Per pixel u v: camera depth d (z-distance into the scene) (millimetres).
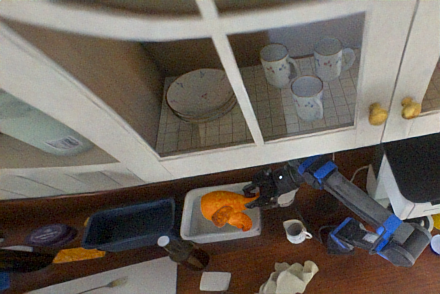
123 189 1013
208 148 485
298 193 1063
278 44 579
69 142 524
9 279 974
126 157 454
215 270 931
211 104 558
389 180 747
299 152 516
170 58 624
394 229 553
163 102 607
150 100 566
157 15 301
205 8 291
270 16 304
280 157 520
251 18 303
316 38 635
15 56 330
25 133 498
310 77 524
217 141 543
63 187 976
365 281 881
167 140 551
